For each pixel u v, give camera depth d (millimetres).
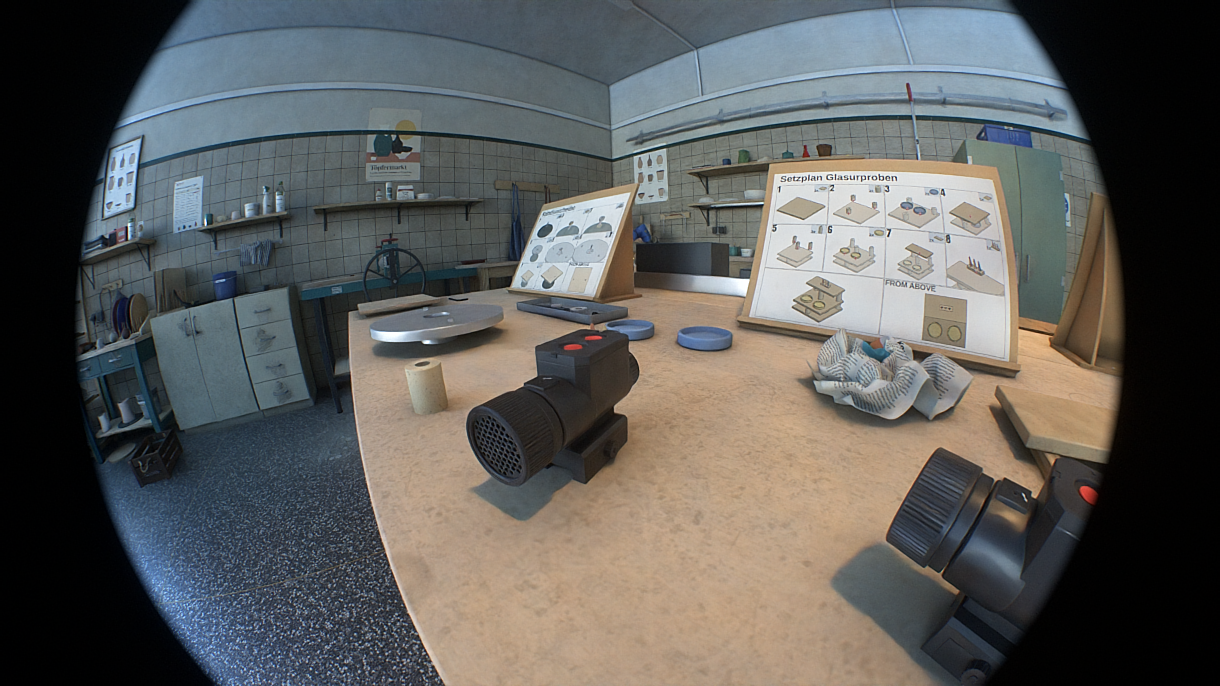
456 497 153
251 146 1362
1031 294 837
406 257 2544
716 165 2983
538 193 3356
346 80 1762
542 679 64
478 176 2861
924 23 1019
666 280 1031
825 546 104
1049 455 67
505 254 3222
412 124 2300
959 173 280
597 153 3806
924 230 324
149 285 879
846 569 89
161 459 609
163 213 885
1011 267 212
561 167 3491
